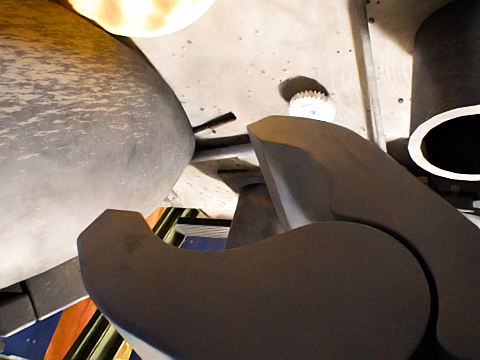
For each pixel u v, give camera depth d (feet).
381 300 0.276
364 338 0.259
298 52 0.909
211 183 1.523
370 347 0.254
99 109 0.841
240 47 0.937
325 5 0.797
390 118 1.015
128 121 0.903
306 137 0.460
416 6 0.755
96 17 0.864
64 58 0.789
